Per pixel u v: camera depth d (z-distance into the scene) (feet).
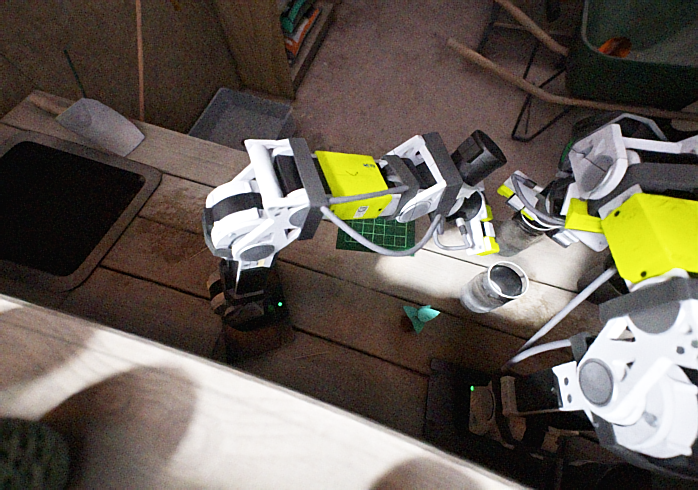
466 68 7.224
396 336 1.886
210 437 0.653
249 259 1.031
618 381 0.757
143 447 0.649
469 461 0.670
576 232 1.467
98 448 0.650
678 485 1.148
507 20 6.727
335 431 0.655
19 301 0.784
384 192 0.978
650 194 0.874
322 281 2.037
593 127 1.145
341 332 1.896
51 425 0.669
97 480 0.629
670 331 0.668
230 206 0.941
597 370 0.814
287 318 1.899
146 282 2.041
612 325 0.805
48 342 0.737
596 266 1.888
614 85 4.951
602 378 0.795
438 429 1.655
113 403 0.682
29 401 0.688
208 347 1.865
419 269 2.076
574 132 1.267
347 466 0.631
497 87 6.951
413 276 2.055
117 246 2.148
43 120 2.617
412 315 1.627
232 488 0.619
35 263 2.385
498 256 2.115
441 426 1.661
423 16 8.033
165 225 2.215
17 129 2.575
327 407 0.677
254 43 5.934
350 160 1.070
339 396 1.749
